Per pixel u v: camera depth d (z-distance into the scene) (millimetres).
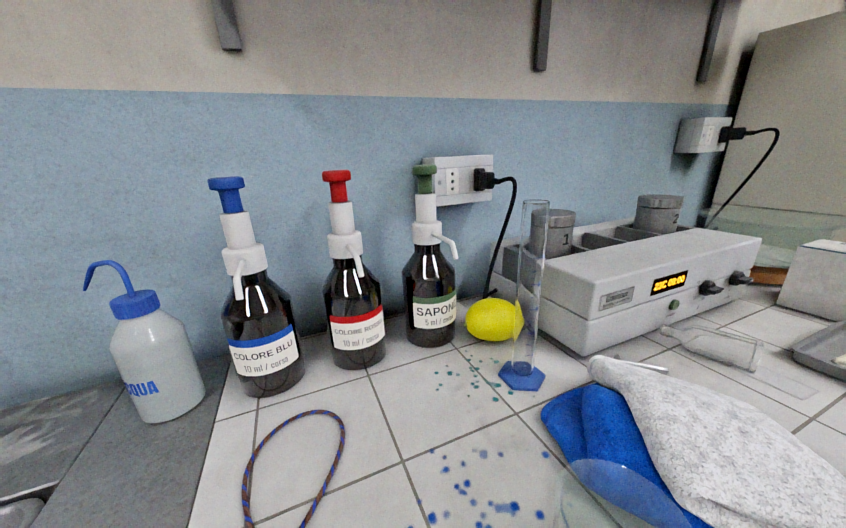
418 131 544
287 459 336
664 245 547
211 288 490
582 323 442
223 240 477
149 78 391
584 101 664
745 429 266
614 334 466
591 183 744
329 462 330
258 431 372
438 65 524
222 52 411
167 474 325
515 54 571
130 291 362
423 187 458
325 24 445
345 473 318
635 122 740
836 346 467
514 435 351
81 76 368
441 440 349
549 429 345
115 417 403
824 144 714
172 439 367
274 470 324
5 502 310
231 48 405
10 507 303
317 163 496
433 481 306
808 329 518
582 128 683
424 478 309
